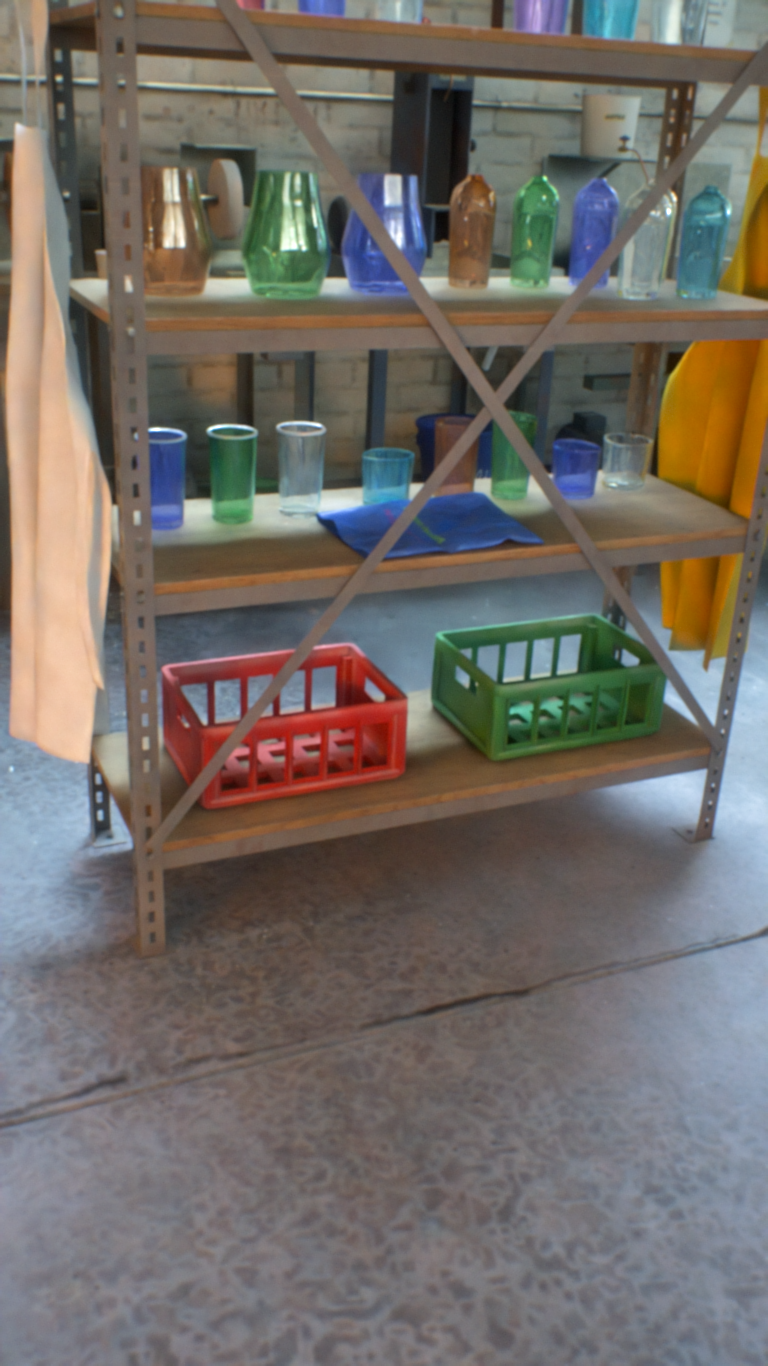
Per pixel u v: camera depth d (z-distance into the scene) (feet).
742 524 7.101
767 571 12.782
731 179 14.179
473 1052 6.008
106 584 5.897
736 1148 5.520
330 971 6.522
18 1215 5.011
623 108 12.421
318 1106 5.636
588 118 12.566
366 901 7.115
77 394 5.541
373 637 10.692
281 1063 5.878
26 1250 4.862
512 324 5.986
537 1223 5.095
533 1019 6.249
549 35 5.504
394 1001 6.326
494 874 7.430
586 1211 5.163
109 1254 4.862
